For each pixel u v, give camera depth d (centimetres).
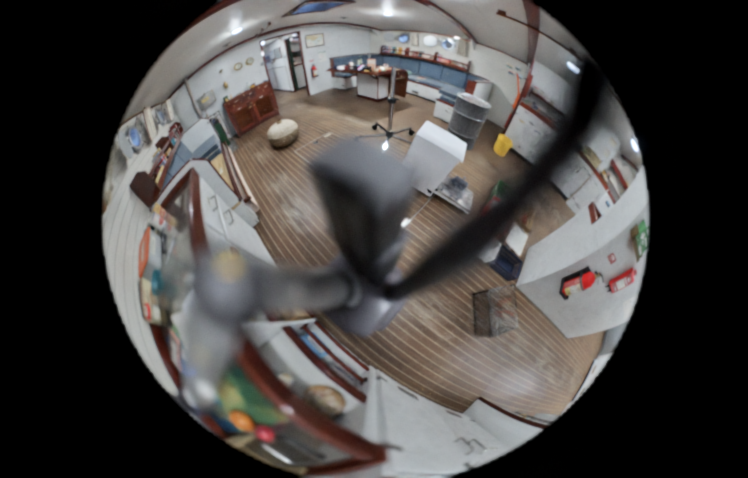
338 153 21.8
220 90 156.5
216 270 9.7
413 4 70.3
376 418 29.0
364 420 26.0
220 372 7.8
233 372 18.8
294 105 298.3
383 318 50.2
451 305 108.9
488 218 7.5
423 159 127.9
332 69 225.7
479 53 173.4
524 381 56.3
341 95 313.4
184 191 50.7
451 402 63.6
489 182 174.5
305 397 35.5
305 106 287.2
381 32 248.5
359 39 269.5
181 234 38.1
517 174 5.1
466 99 146.2
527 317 94.3
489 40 115.7
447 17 84.5
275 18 63.9
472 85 164.5
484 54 168.0
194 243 32.9
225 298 9.2
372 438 16.3
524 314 96.5
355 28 230.4
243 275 11.6
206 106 148.2
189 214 38.4
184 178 53.0
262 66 187.2
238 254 12.7
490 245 8.3
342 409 34.6
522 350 77.8
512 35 56.0
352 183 19.1
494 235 7.6
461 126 178.5
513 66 145.3
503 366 74.0
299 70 326.4
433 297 112.9
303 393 38.4
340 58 289.8
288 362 49.1
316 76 289.4
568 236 70.8
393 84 133.1
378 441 15.2
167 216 42.5
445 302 110.4
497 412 31.6
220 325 8.6
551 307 81.5
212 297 8.4
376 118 242.6
